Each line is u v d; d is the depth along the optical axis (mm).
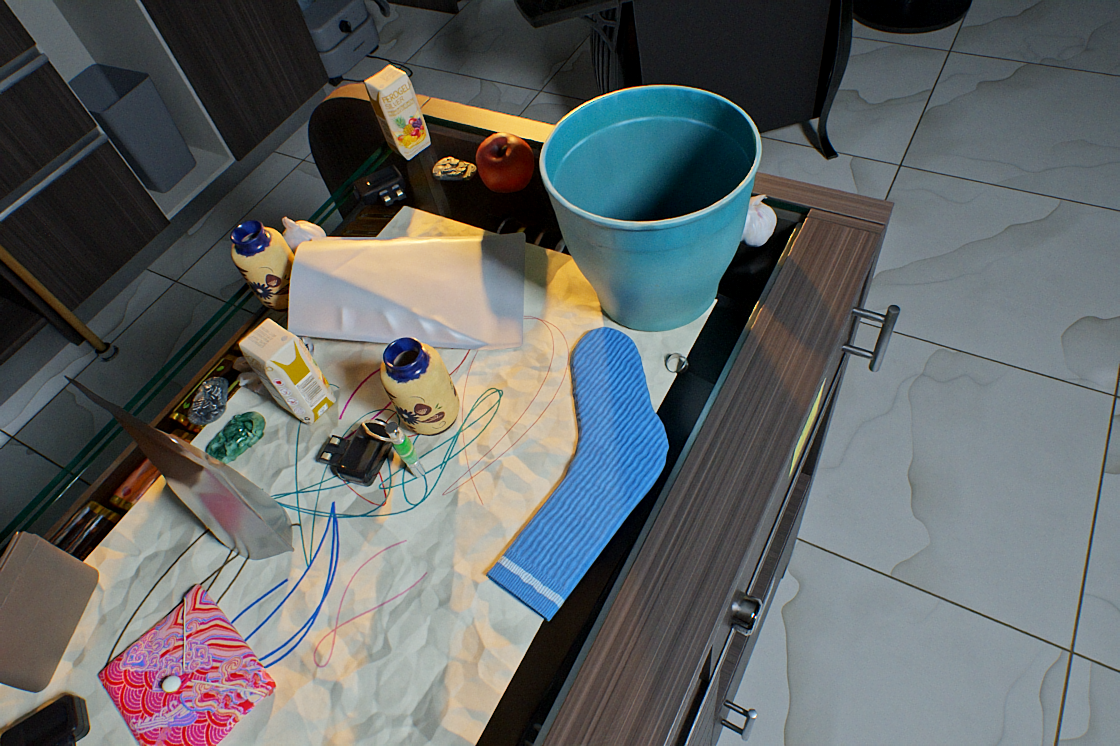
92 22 2222
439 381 619
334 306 718
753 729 1352
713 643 607
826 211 772
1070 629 1380
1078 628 1379
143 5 2041
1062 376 1691
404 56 2904
